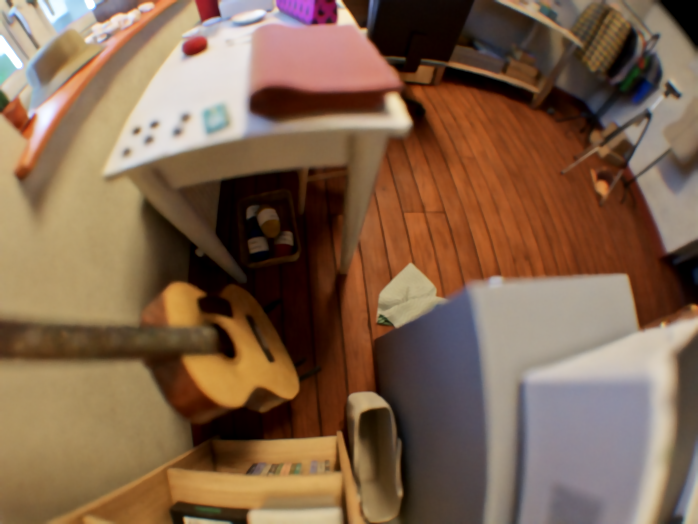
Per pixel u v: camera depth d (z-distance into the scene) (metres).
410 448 0.581
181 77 0.370
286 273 1.056
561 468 0.172
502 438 0.258
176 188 0.444
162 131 0.324
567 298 0.298
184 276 0.871
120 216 0.511
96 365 0.412
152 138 0.314
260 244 0.987
